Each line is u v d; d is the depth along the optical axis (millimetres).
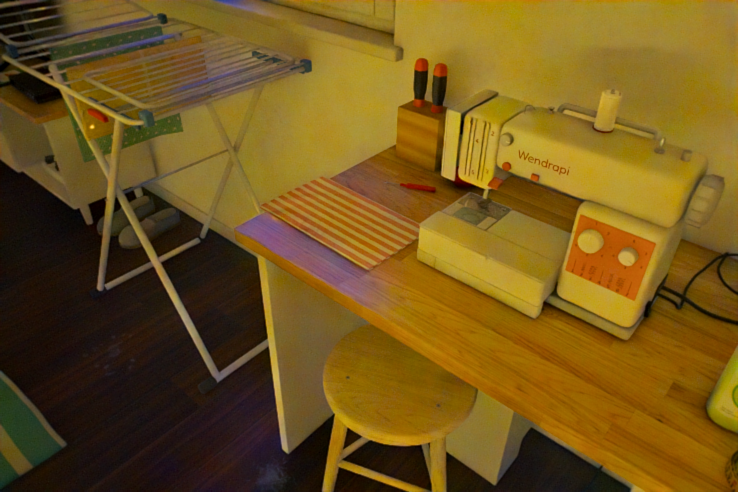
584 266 842
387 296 942
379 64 1417
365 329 1276
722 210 1037
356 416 1085
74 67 1443
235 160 1827
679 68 982
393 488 1462
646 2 971
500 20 1158
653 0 963
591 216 802
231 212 2243
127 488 1451
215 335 1894
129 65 1435
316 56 1551
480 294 950
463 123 935
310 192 1200
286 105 1728
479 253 914
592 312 883
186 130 2193
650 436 730
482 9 1173
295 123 1737
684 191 727
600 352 848
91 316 1958
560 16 1076
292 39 1583
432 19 1261
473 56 1234
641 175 749
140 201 2504
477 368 818
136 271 2123
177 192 2481
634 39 1009
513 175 1301
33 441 1545
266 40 1657
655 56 998
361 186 1233
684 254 1051
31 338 1869
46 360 1793
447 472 1501
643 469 692
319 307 1371
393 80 1410
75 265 2184
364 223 1109
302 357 1401
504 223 983
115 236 2343
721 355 847
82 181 2260
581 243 812
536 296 877
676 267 1019
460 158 931
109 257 2228
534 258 903
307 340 1388
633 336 876
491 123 863
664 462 700
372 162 1324
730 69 933
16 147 2458
